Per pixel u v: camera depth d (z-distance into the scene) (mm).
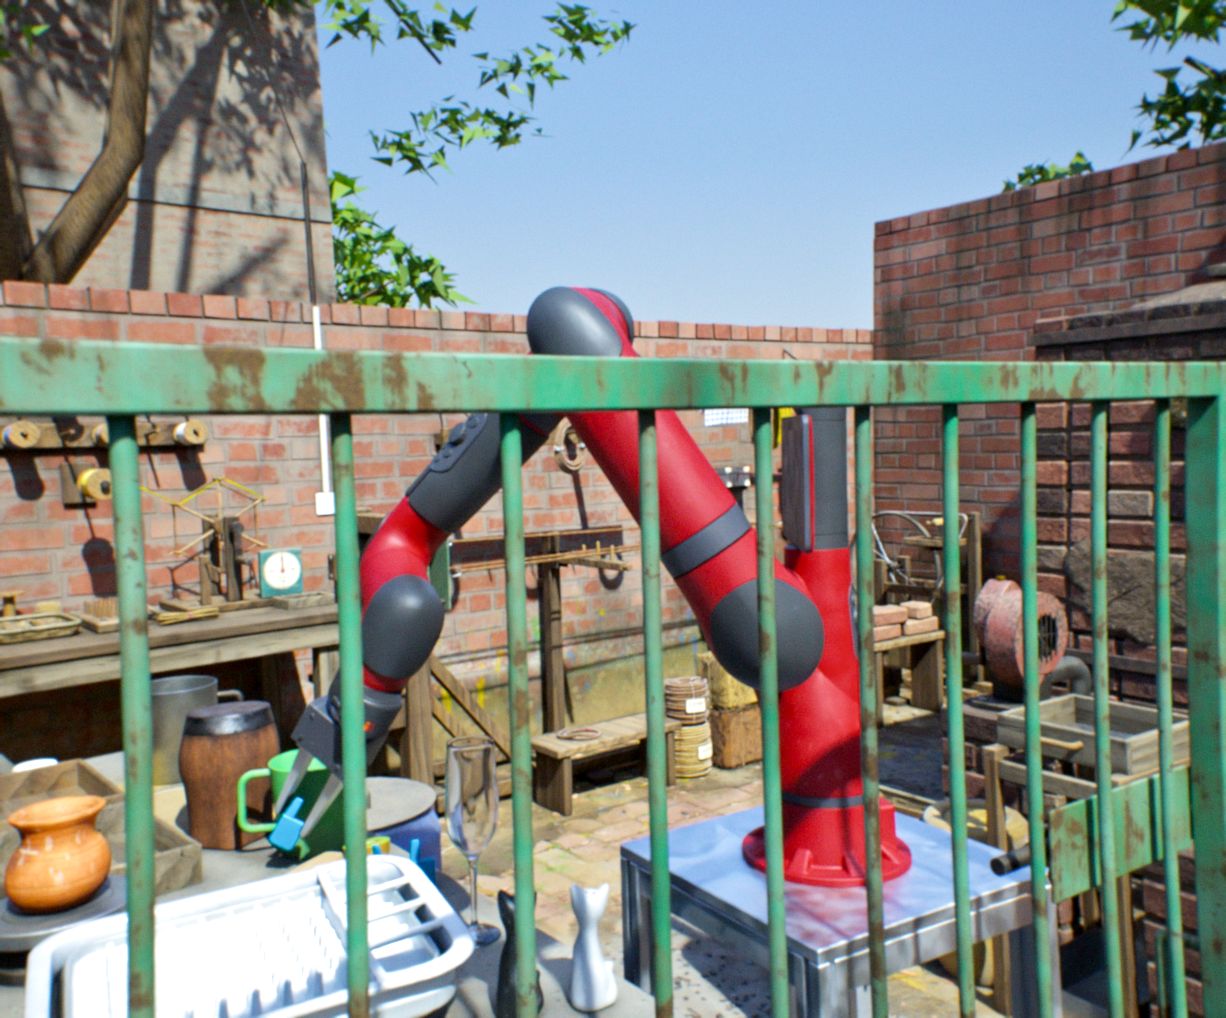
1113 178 5532
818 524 1412
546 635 5222
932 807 3052
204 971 1160
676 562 1232
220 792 1599
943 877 1406
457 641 5036
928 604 5573
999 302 6015
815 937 1250
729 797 4400
